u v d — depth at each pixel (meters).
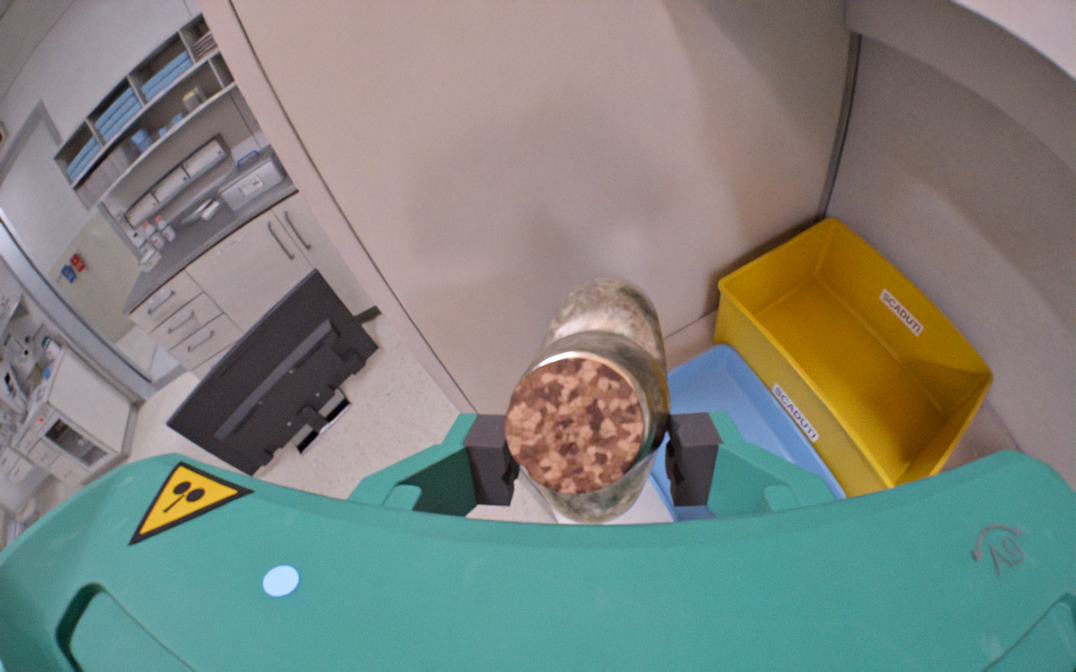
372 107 0.241
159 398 2.181
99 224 2.218
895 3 0.216
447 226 0.335
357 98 0.232
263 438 1.512
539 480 0.062
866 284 0.496
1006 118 0.174
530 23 0.238
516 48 0.249
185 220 1.590
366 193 0.284
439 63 0.238
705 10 0.266
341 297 1.878
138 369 2.215
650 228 0.433
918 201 0.369
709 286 0.564
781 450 0.455
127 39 0.857
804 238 0.509
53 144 1.437
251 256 1.514
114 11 0.700
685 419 0.090
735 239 0.511
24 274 1.093
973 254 0.302
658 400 0.089
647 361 0.094
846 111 0.422
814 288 0.592
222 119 1.445
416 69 0.235
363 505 0.055
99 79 0.877
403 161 0.279
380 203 0.295
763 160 0.424
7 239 0.904
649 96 0.315
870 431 0.425
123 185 1.315
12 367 1.216
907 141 0.344
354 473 1.553
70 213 1.931
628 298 0.121
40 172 1.458
